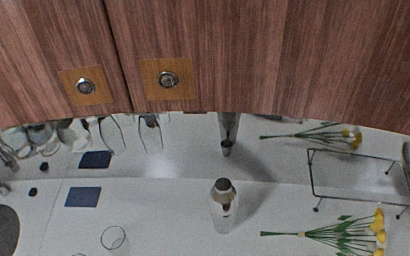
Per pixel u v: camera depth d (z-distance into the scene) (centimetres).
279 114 38.4
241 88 34.9
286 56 29.6
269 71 32.0
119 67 32.1
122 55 30.3
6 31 24.2
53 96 35.6
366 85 31.4
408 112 33.8
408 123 35.6
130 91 35.8
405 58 26.2
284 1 23.1
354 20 23.6
